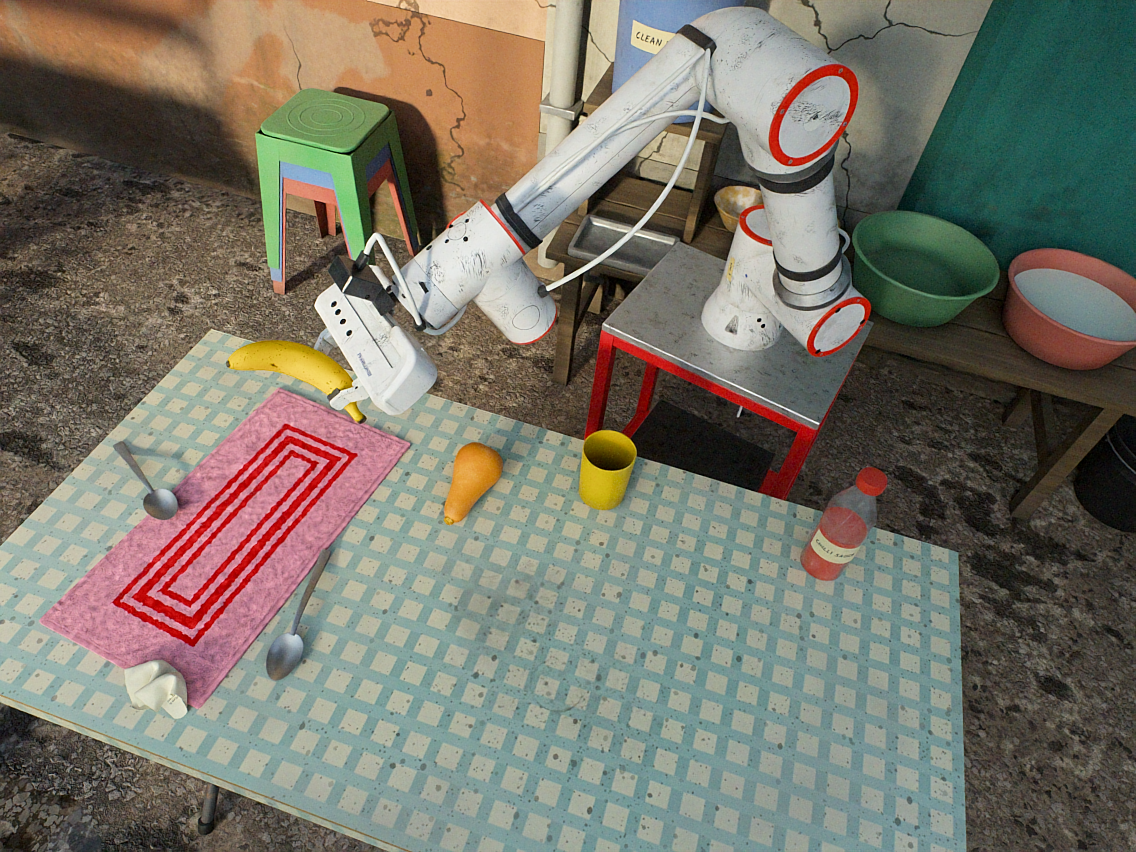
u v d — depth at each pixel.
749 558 1.081
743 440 1.770
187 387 1.191
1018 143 1.957
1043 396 2.157
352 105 2.182
